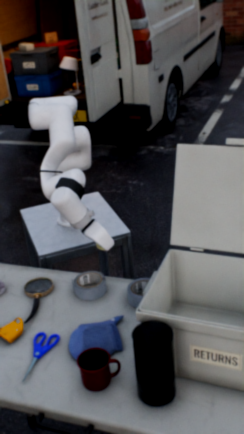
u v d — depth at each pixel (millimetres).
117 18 4252
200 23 5992
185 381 1297
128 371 1348
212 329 1181
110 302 1626
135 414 1219
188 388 1276
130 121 4613
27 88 5037
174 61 5080
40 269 1843
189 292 1538
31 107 1631
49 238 2005
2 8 5113
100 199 2284
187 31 5469
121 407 1242
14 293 1723
